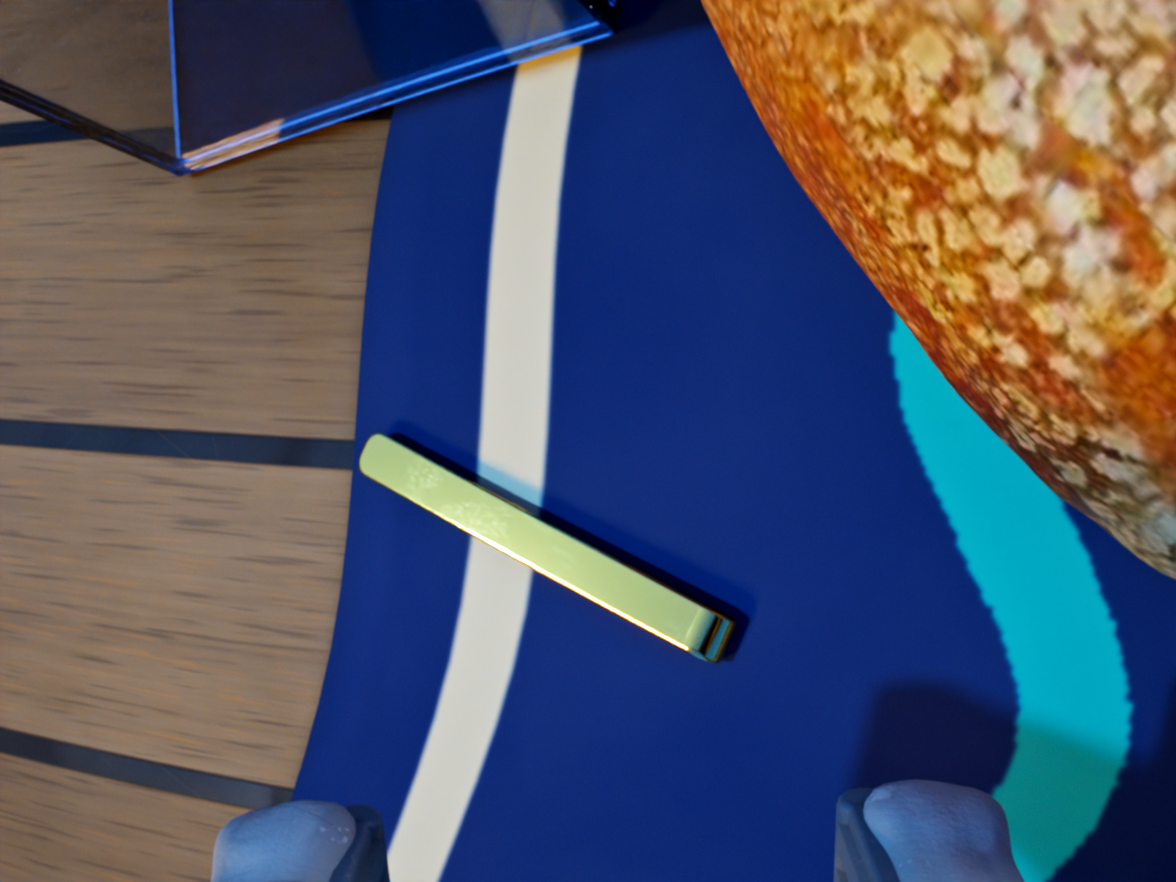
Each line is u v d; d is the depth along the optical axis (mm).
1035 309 122
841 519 180
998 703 172
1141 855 164
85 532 215
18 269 225
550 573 186
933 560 176
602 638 187
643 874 182
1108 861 165
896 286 141
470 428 196
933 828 102
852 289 183
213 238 214
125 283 218
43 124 227
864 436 181
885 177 129
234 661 205
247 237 212
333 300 206
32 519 219
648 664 185
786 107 139
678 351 189
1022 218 117
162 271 216
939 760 173
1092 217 113
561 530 187
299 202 210
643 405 189
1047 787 169
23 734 216
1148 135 105
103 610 213
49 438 219
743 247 188
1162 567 138
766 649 181
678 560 186
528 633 190
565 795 187
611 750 185
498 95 200
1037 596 172
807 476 182
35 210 226
